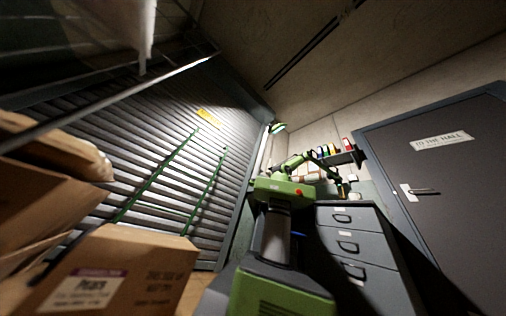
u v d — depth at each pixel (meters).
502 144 0.869
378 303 0.553
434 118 1.222
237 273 0.392
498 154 0.857
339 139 1.864
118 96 0.389
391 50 1.518
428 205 0.940
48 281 0.295
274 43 1.713
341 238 0.775
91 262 0.341
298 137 2.684
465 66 1.290
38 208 0.286
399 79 1.727
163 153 1.006
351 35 1.491
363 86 1.892
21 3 0.574
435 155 1.068
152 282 0.402
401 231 0.945
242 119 1.914
